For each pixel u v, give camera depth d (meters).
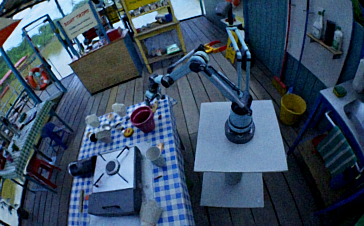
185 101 2.138
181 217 0.594
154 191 0.701
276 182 1.174
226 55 2.548
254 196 1.153
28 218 1.399
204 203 1.237
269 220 0.992
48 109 1.886
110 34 2.235
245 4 1.961
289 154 1.265
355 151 0.487
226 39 3.100
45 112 1.814
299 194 1.028
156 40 4.038
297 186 1.078
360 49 0.513
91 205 0.614
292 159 1.248
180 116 1.980
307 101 1.445
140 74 2.814
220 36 3.265
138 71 2.761
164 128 0.940
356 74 0.564
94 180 0.721
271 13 1.517
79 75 2.572
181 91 2.298
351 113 0.637
